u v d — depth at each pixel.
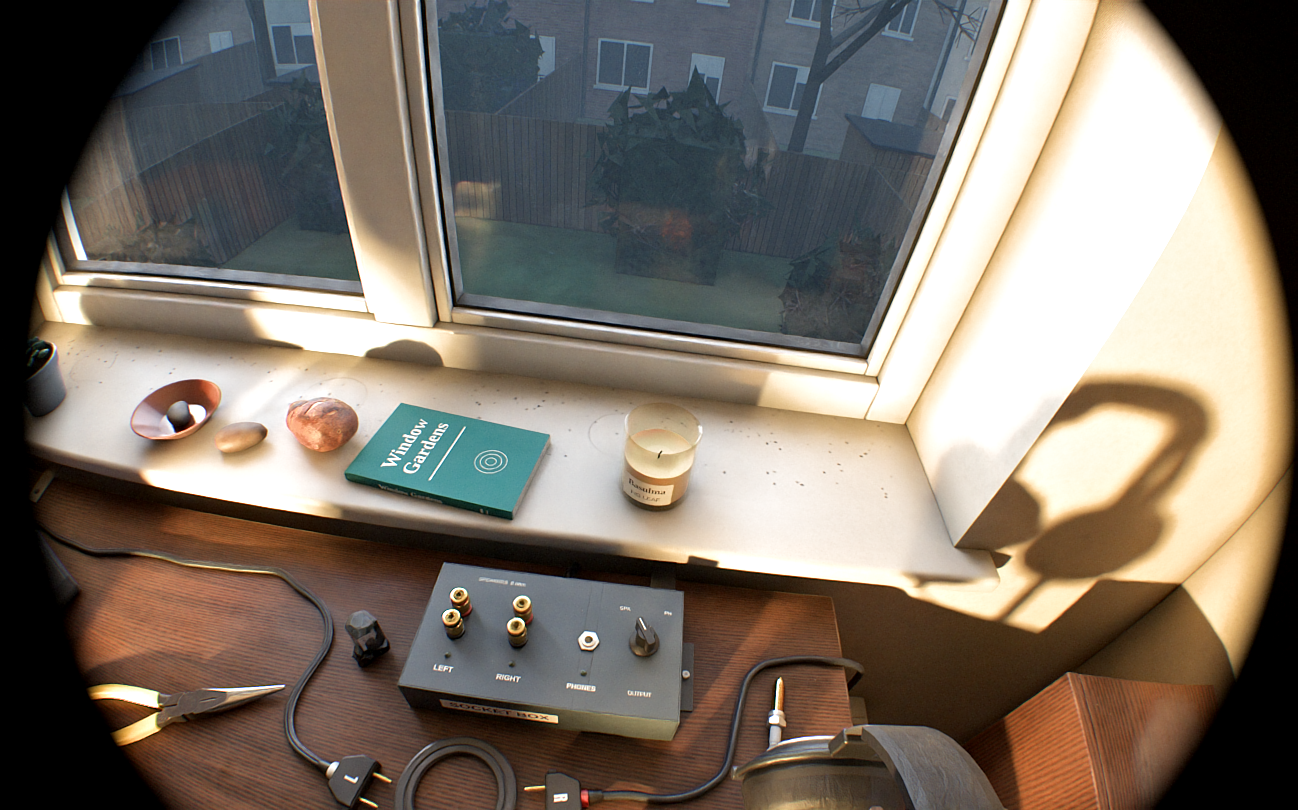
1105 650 0.656
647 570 0.581
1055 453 0.435
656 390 0.648
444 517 0.486
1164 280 0.326
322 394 0.584
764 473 0.572
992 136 0.440
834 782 0.258
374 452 0.517
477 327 0.621
